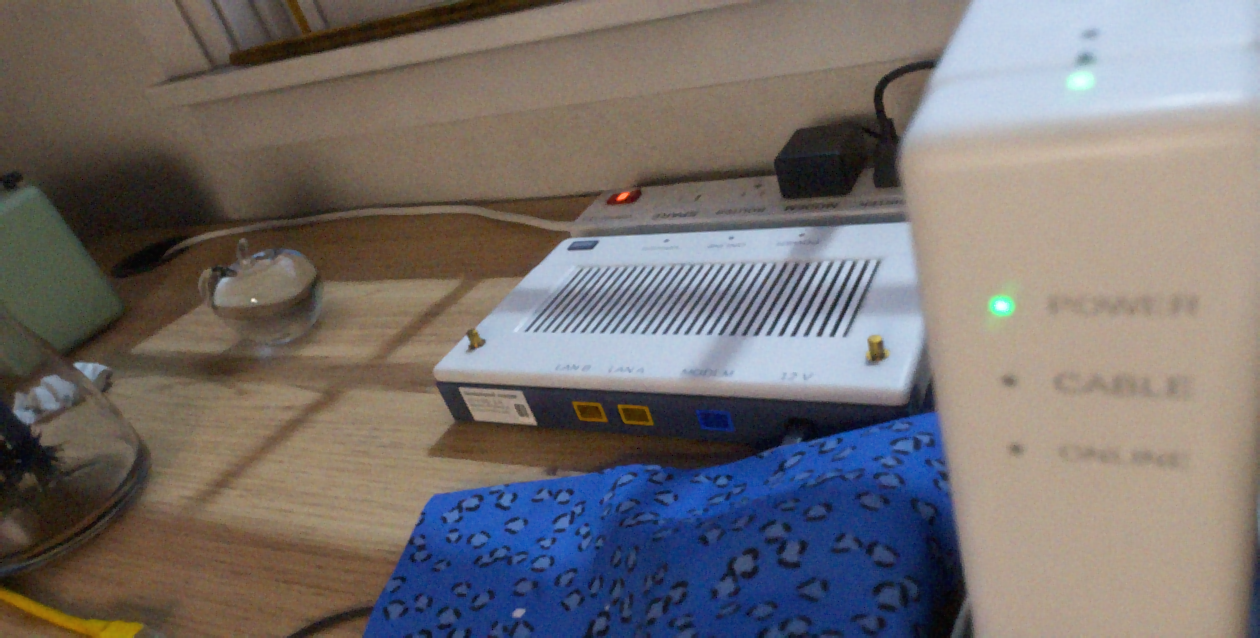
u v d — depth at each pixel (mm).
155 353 706
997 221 149
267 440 539
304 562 430
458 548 399
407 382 552
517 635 348
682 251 510
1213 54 141
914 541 281
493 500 419
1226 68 136
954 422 180
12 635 446
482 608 364
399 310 645
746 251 488
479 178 803
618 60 654
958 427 180
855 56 580
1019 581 199
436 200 843
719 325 433
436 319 615
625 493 382
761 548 293
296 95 814
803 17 579
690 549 310
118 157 1012
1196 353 149
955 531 299
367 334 626
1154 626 191
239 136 882
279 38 843
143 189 1031
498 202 811
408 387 546
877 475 308
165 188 1012
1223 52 141
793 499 309
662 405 415
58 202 1125
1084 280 149
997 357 166
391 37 703
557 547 386
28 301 717
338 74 742
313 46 746
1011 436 175
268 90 791
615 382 420
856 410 368
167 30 826
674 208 591
